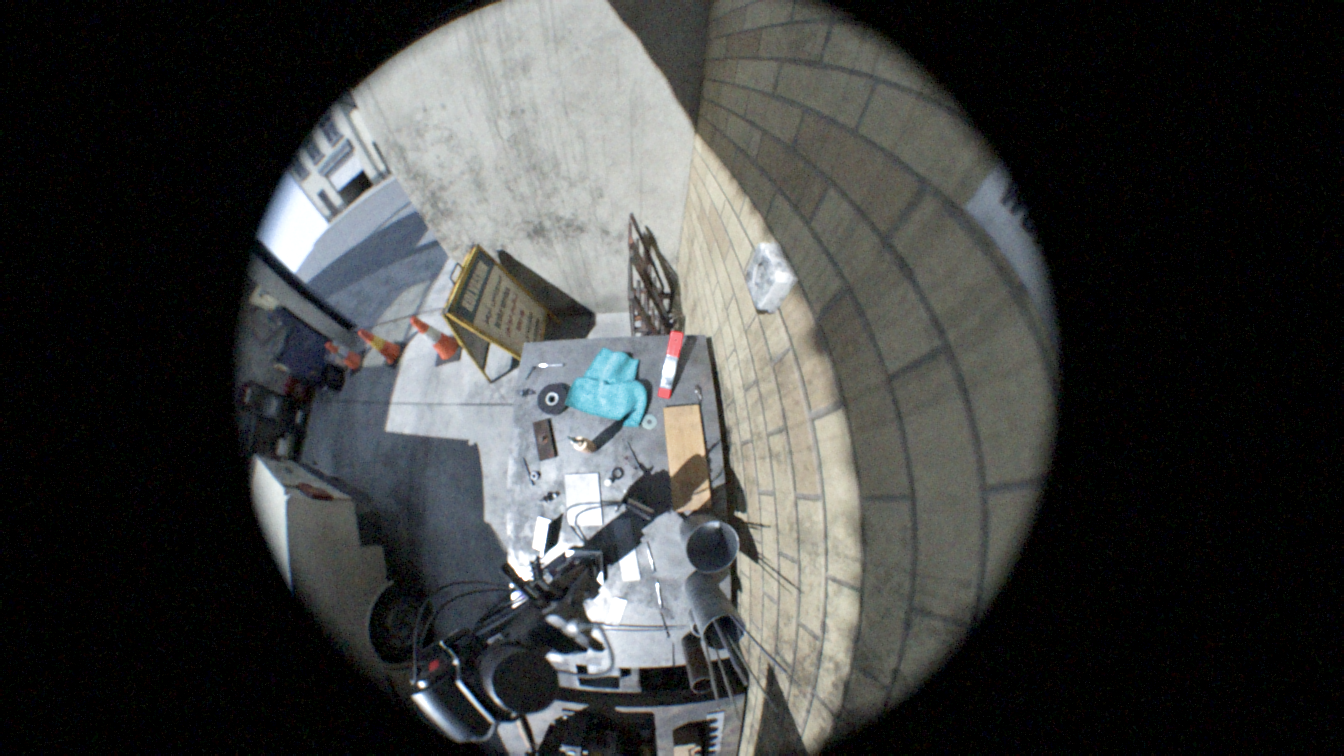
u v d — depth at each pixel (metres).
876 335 0.170
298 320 0.870
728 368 0.609
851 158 0.138
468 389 1.432
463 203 0.751
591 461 0.534
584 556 0.434
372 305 1.829
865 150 0.117
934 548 0.079
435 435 1.294
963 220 0.058
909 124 0.059
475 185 0.693
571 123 0.557
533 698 0.074
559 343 0.654
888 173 0.106
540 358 0.636
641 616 0.390
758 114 0.258
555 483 0.511
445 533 1.046
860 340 0.192
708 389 0.606
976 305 0.066
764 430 0.418
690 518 0.456
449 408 1.374
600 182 0.804
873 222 0.144
